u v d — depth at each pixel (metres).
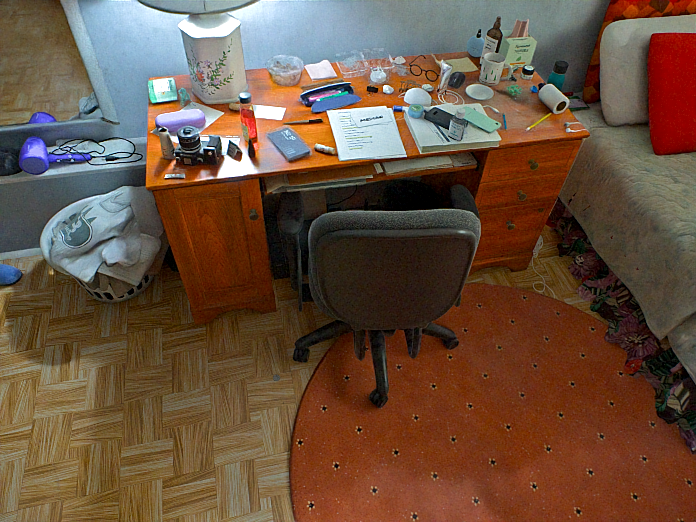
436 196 2.282
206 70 1.753
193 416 1.869
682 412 1.870
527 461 1.805
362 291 1.445
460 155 1.877
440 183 2.264
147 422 1.848
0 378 1.936
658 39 2.102
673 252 1.863
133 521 1.638
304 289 1.858
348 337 2.105
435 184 2.325
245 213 1.735
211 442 1.811
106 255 1.866
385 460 1.788
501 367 2.043
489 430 1.872
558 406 1.944
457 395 1.957
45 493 1.681
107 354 2.018
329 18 2.033
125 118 2.146
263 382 1.967
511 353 2.086
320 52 2.129
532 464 1.799
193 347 2.054
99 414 1.860
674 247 1.863
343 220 1.303
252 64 2.100
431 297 1.485
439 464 1.786
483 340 2.121
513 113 1.885
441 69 1.886
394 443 1.828
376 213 1.310
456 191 1.864
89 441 1.796
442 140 1.706
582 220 2.289
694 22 2.196
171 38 1.951
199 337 2.084
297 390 1.951
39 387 1.918
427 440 1.839
